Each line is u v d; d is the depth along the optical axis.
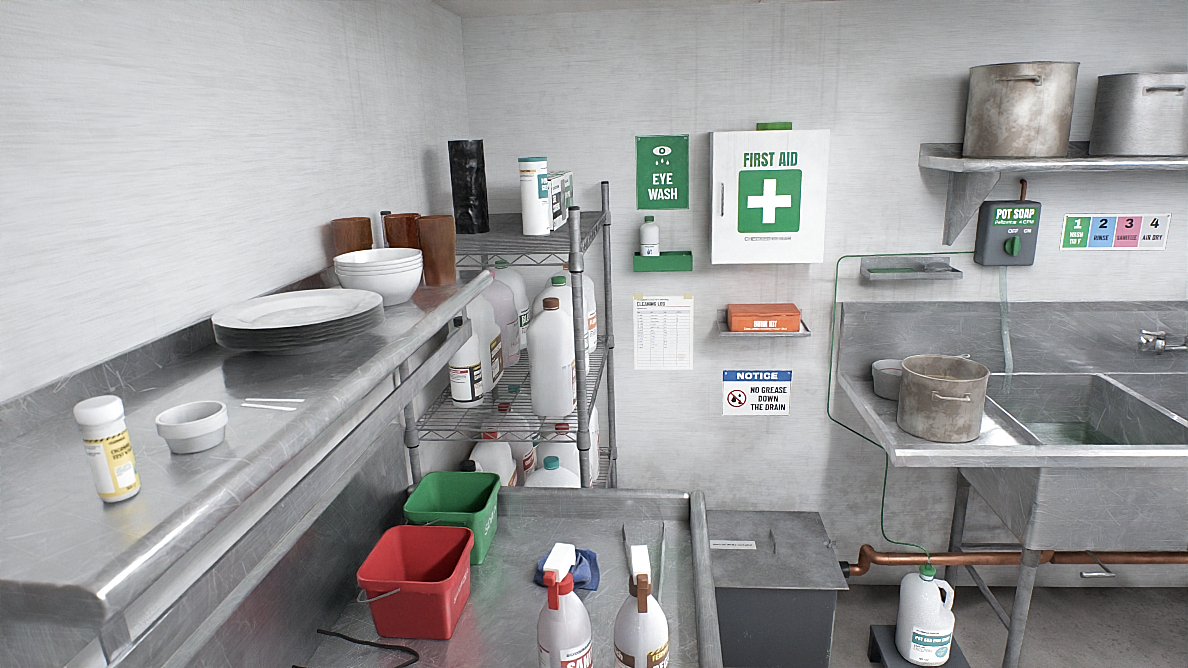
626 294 2.433
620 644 1.015
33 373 0.699
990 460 1.784
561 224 1.969
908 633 2.080
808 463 2.551
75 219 0.752
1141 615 2.421
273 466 0.634
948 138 2.188
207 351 0.937
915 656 2.076
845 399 2.468
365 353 0.906
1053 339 2.286
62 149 0.734
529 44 2.226
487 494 1.579
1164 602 2.479
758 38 2.157
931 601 2.017
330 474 0.839
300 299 1.033
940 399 1.837
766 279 2.372
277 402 0.742
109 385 0.787
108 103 0.797
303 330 0.895
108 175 0.799
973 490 2.522
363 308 0.946
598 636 1.240
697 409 2.531
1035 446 1.796
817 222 2.161
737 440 2.551
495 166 2.348
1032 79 1.825
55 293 0.726
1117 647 2.277
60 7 0.727
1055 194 2.204
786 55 2.164
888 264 2.315
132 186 0.837
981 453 1.786
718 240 2.206
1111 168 1.839
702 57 2.189
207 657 0.926
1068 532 1.865
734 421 2.531
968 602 2.544
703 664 1.079
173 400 0.756
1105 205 2.198
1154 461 1.744
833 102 2.190
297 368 0.853
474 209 1.844
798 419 2.506
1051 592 2.573
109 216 0.801
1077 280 2.274
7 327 0.669
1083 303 2.265
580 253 1.521
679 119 2.249
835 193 2.270
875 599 2.587
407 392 1.094
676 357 2.481
